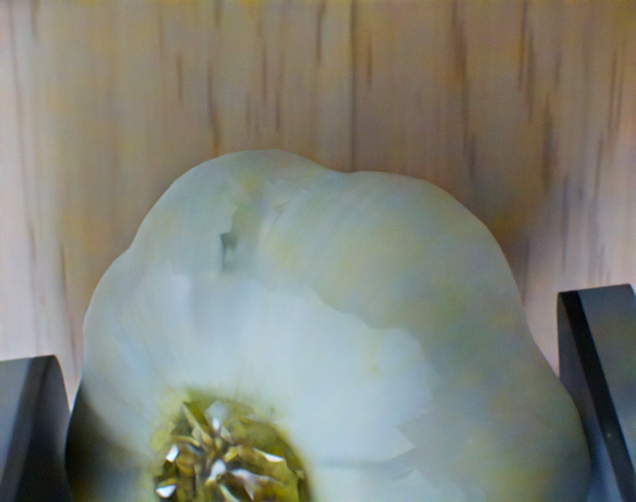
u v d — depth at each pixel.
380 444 0.125
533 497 0.125
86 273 0.155
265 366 0.127
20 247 0.153
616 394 0.131
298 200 0.130
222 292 0.129
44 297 0.156
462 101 0.152
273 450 0.127
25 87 0.147
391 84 0.151
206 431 0.131
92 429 0.141
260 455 0.128
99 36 0.146
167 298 0.131
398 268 0.124
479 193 0.157
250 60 0.148
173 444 0.134
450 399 0.124
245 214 0.130
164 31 0.146
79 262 0.155
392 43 0.149
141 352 0.135
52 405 0.146
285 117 0.151
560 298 0.146
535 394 0.128
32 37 0.145
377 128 0.153
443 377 0.124
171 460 0.134
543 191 0.157
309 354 0.124
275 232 0.128
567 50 0.151
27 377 0.144
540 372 0.130
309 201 0.129
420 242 0.126
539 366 0.131
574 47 0.151
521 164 0.156
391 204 0.127
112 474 0.139
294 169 0.134
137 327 0.135
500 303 0.128
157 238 0.133
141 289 0.133
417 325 0.123
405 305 0.123
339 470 0.126
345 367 0.124
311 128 0.152
